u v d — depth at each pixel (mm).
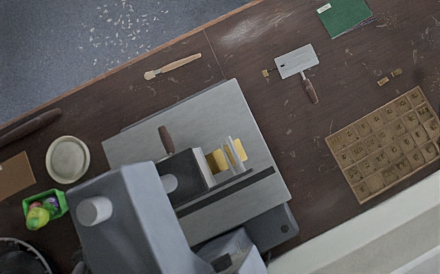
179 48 1054
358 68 1037
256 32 1066
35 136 982
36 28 1982
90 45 1954
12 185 940
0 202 928
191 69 1037
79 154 948
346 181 954
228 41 1059
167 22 1989
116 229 474
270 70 1009
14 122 993
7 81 1897
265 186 860
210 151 882
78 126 992
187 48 1054
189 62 1043
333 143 977
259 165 873
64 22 1991
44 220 846
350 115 1002
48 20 1995
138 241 471
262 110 1006
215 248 729
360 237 764
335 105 1009
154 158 876
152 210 521
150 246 470
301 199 942
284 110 1006
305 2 1090
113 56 1937
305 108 1007
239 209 845
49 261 863
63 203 909
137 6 2015
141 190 521
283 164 967
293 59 1028
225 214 841
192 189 723
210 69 1037
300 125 995
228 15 1081
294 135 988
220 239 807
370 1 1090
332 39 1060
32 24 1989
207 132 894
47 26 1985
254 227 878
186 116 905
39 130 987
